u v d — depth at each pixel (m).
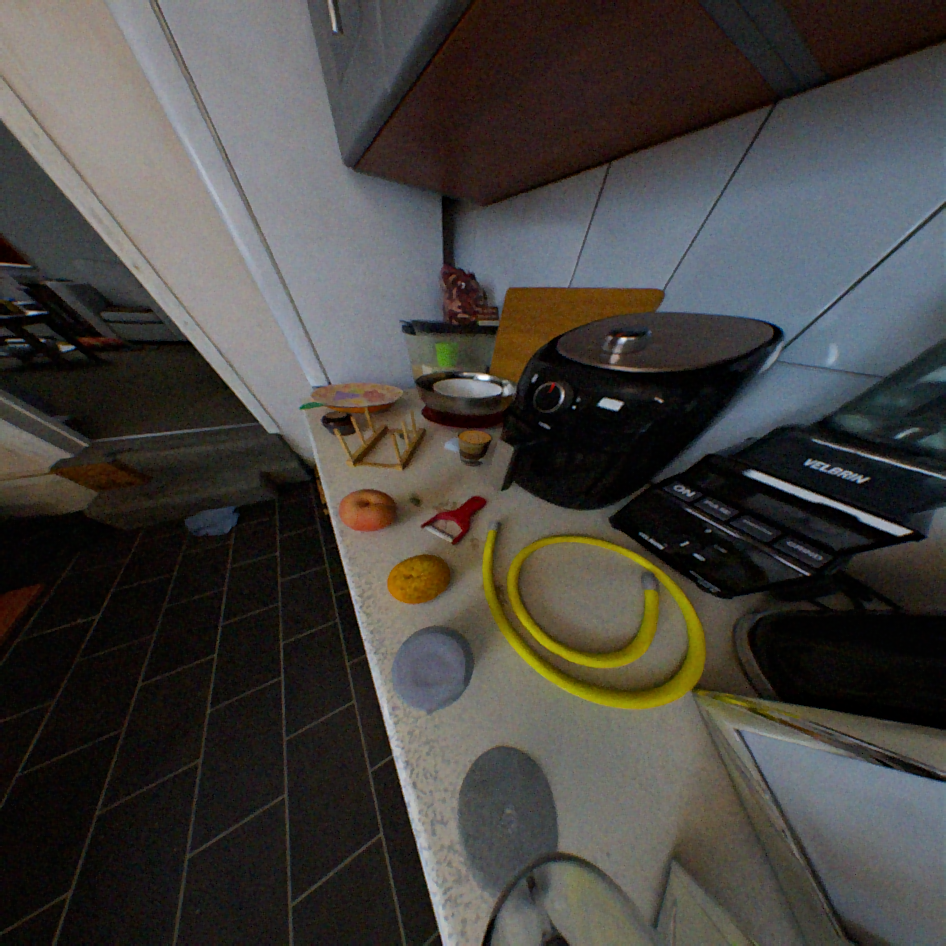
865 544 0.203
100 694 0.744
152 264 0.813
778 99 0.234
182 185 0.729
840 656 0.186
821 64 0.200
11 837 0.549
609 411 0.250
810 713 0.158
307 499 1.490
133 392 1.765
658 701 0.205
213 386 1.975
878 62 0.195
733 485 0.260
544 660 0.228
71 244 2.671
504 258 0.563
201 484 1.279
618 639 0.253
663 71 0.216
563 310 0.478
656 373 0.237
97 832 0.561
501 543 0.344
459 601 0.274
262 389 1.233
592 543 0.346
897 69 0.189
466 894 0.139
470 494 0.427
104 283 2.779
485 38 0.201
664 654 0.245
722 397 0.228
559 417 0.291
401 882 0.537
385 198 0.546
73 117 0.602
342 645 0.889
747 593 0.260
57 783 0.610
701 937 0.121
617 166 0.343
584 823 0.161
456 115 0.288
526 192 0.462
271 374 1.200
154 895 0.508
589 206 0.388
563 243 0.443
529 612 0.269
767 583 0.241
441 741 0.186
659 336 0.274
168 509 1.229
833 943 0.125
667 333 0.276
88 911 0.491
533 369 0.306
